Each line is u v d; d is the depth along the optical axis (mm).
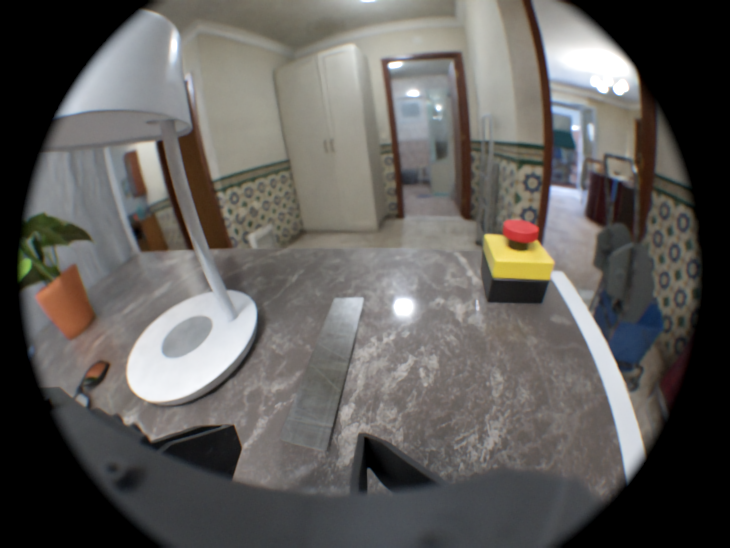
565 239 2005
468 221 2725
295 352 213
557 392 126
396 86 4270
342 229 2885
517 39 643
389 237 2559
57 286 198
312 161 2491
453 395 152
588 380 122
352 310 253
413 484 51
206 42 1122
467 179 2518
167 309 306
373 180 2470
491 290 226
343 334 223
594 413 97
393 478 59
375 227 2672
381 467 65
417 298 262
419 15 1501
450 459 111
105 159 499
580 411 104
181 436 58
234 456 70
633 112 1980
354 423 145
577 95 2667
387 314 245
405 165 5215
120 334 253
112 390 156
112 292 410
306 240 2830
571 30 898
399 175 2786
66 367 167
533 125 884
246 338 213
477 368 168
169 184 2021
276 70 1980
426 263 327
